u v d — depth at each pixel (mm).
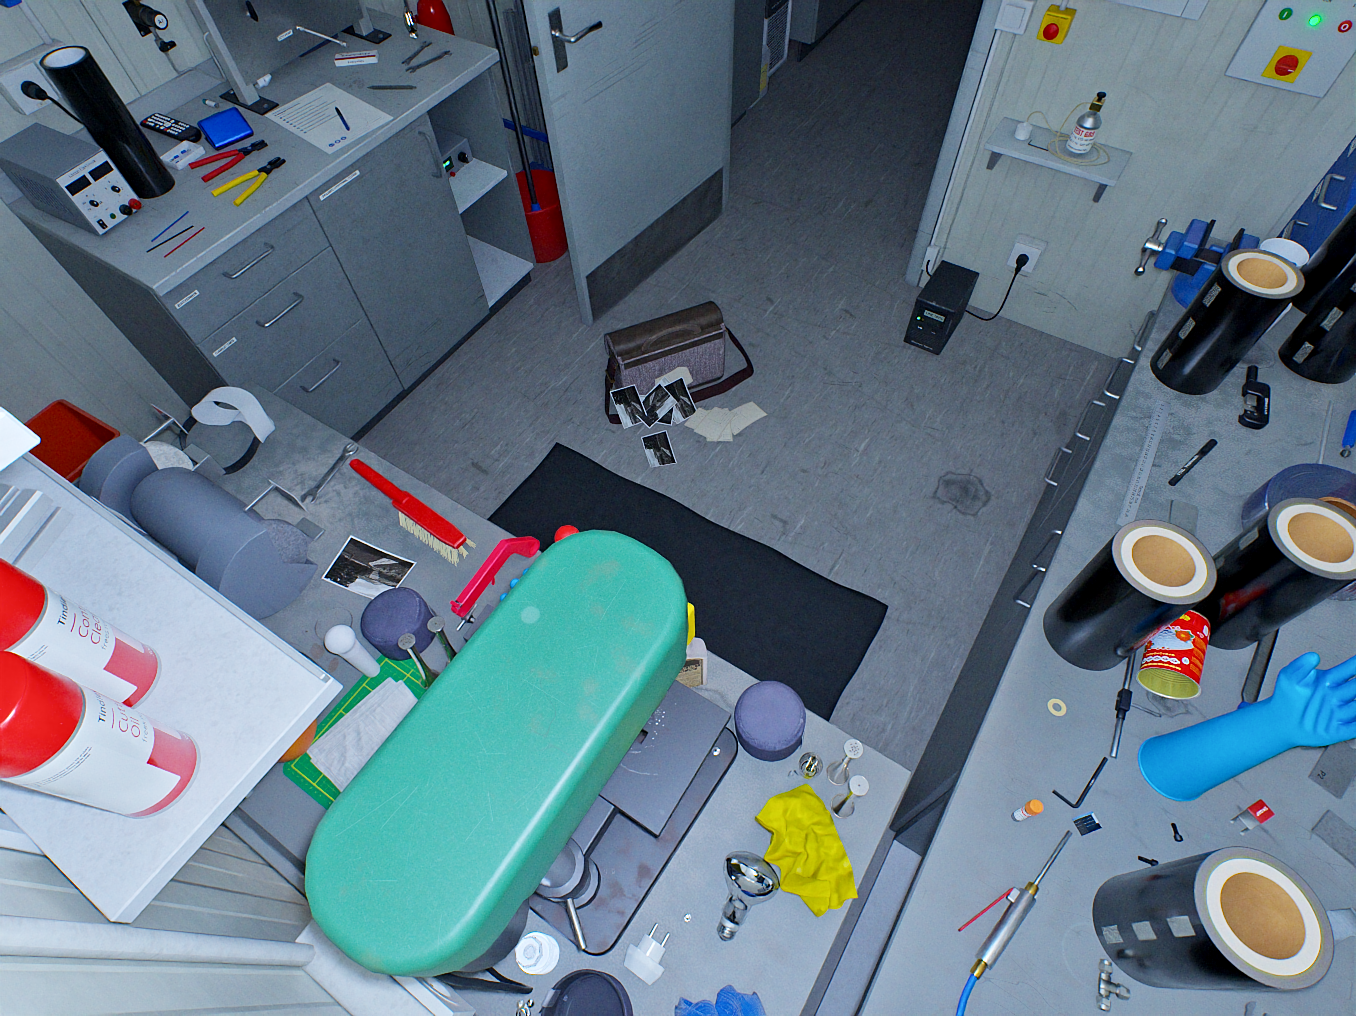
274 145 1962
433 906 478
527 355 2760
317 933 753
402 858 494
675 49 2387
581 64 2112
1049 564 1234
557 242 2979
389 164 2089
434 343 2567
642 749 925
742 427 2529
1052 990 910
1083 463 1709
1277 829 999
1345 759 1039
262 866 984
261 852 1015
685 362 2503
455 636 1242
